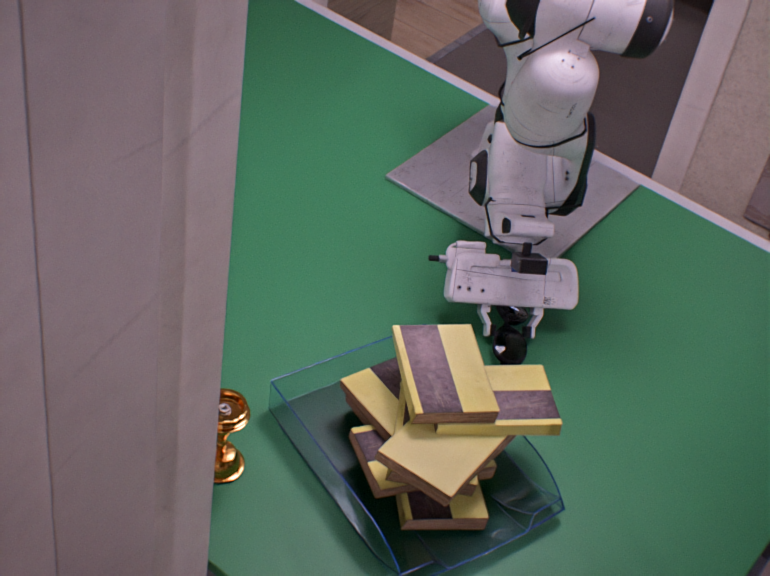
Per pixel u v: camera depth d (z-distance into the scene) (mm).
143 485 1043
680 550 1590
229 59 914
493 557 1543
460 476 1480
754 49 2400
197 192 968
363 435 1584
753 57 2410
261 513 1546
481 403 1532
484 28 4160
